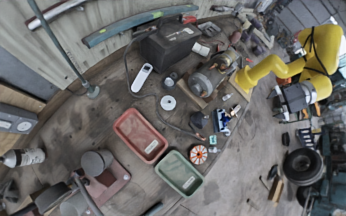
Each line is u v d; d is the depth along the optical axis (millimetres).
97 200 272
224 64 332
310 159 1159
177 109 456
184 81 477
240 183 1378
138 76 418
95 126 358
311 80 159
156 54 380
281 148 1858
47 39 134
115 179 308
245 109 558
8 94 107
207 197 1215
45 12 89
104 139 356
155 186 355
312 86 153
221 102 522
